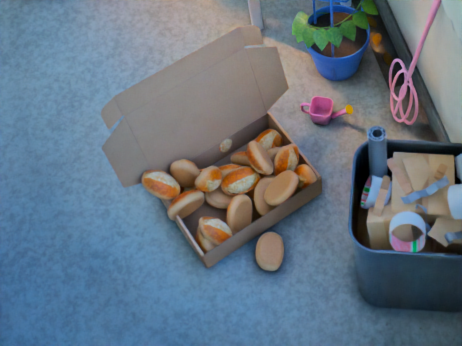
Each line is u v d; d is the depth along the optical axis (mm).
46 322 2252
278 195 2319
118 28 2808
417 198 1942
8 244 2374
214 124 2407
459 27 1884
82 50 2755
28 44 2765
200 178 2315
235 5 2872
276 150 2442
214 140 2440
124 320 2258
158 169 2365
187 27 2816
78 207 2441
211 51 2250
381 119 2626
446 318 2276
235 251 2373
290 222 2426
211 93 2339
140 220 2422
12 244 2374
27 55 2740
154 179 2297
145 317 2264
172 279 2324
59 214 2428
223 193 2414
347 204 2461
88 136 2574
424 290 2108
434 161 2015
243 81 2389
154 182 2293
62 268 2337
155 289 2308
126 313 2269
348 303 2295
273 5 2875
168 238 2392
